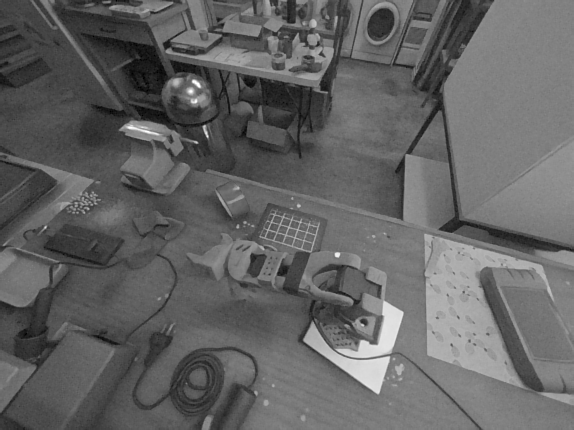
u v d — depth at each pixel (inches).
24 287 18.13
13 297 17.59
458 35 85.06
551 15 25.32
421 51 102.14
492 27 37.49
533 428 14.38
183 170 25.36
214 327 17.07
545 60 24.39
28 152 77.01
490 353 16.60
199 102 52.05
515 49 29.95
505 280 18.24
